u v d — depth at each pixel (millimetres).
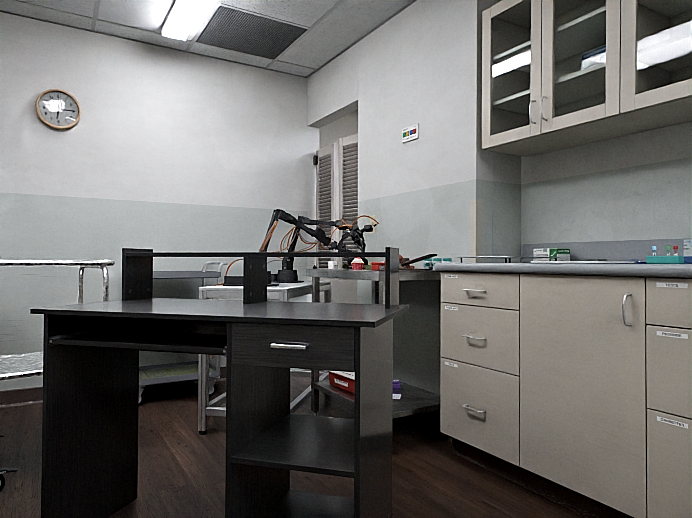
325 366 1289
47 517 1546
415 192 2948
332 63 3826
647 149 2136
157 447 2447
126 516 1791
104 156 3422
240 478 1417
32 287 3209
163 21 3239
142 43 3549
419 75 2925
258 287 1807
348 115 5038
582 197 2391
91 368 1706
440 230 2757
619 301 1620
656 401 1522
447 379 2310
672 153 2052
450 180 2692
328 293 3458
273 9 3074
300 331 1309
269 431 1569
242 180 3915
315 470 1297
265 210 4011
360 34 3404
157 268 3592
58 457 1582
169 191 3636
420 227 2906
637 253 2148
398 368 3079
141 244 3539
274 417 1631
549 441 1841
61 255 3291
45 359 1541
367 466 1336
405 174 3032
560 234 2492
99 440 1742
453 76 2679
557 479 1812
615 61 1911
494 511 1835
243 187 3919
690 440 1442
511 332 1994
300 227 2925
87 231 3368
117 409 1823
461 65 2628
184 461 2277
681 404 1463
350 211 3707
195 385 3637
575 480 1751
